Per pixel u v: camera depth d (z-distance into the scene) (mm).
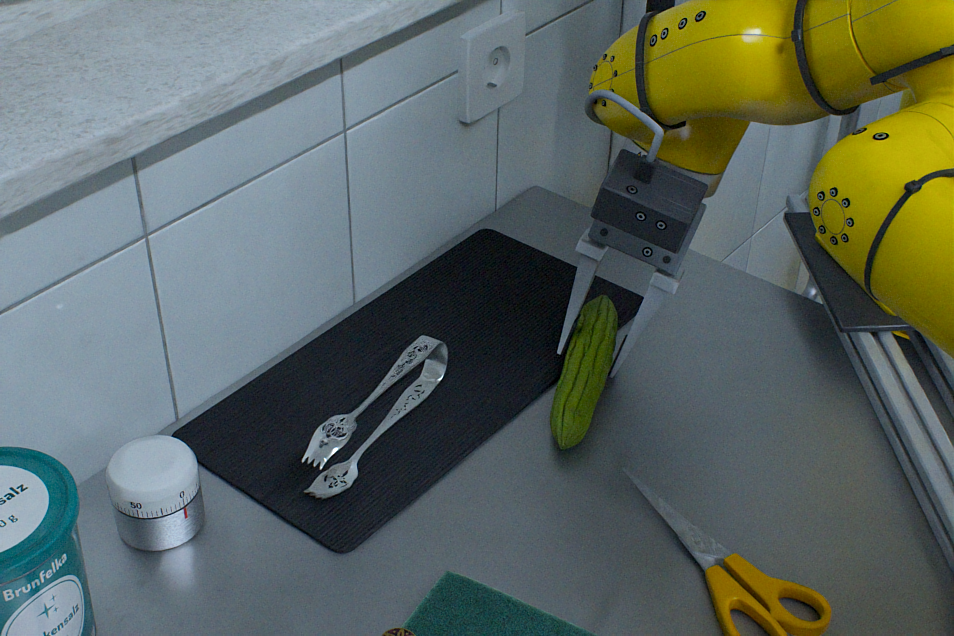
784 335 1093
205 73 862
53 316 861
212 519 912
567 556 887
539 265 1168
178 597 854
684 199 865
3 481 763
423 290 1135
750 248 1853
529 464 961
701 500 932
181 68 868
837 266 1113
